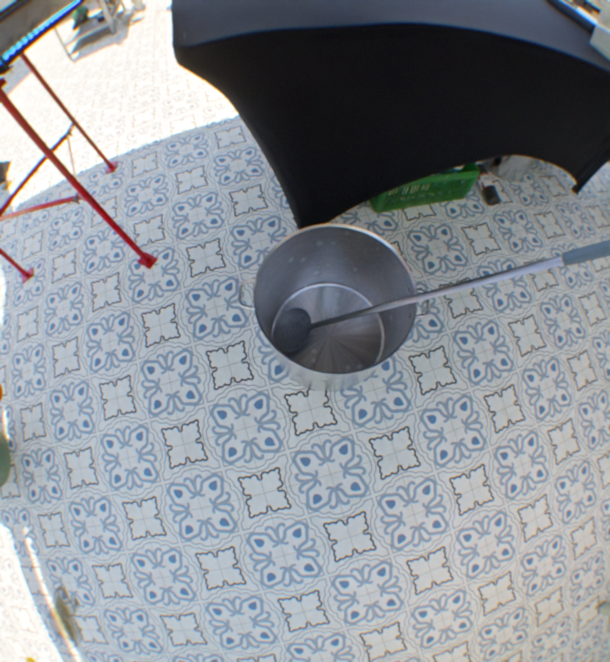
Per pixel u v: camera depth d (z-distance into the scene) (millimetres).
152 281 1084
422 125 665
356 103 570
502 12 458
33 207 803
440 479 894
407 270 718
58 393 983
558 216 1145
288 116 579
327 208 966
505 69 487
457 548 833
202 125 1300
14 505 868
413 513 871
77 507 879
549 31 454
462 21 405
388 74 500
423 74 506
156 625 773
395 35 407
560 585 759
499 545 826
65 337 1038
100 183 1231
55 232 1170
